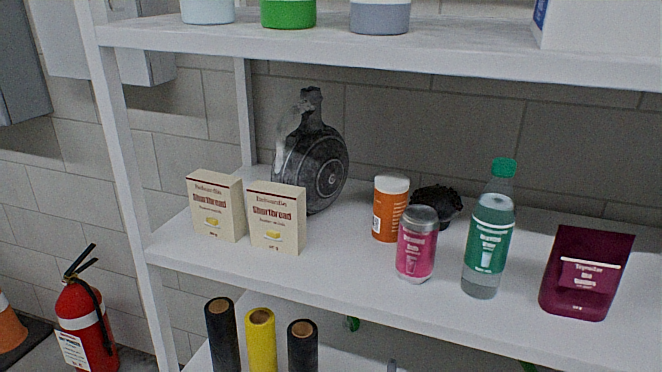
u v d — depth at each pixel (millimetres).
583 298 647
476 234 661
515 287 736
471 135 976
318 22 722
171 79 1152
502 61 474
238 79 1072
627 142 877
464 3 870
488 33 621
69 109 1365
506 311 683
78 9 633
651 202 909
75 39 1099
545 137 925
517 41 553
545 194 976
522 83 896
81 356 1573
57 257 1732
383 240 842
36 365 1742
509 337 635
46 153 1490
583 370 604
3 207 1712
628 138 873
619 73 443
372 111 1031
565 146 919
